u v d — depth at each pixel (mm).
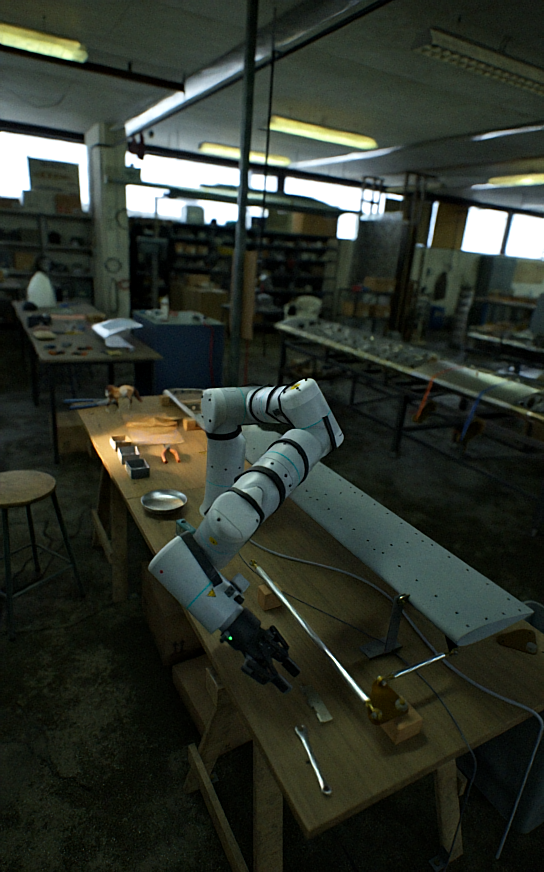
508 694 1099
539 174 8114
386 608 1334
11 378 5932
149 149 9396
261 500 1054
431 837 1588
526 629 1297
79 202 8686
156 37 4245
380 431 5208
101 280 8791
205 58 4681
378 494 3829
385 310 9886
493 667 1170
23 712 1881
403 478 4145
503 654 1211
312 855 1514
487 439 5248
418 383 4683
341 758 930
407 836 1585
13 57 5090
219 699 1168
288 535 1633
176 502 1749
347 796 866
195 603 1025
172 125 7593
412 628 1270
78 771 1693
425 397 3990
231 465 1630
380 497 3785
